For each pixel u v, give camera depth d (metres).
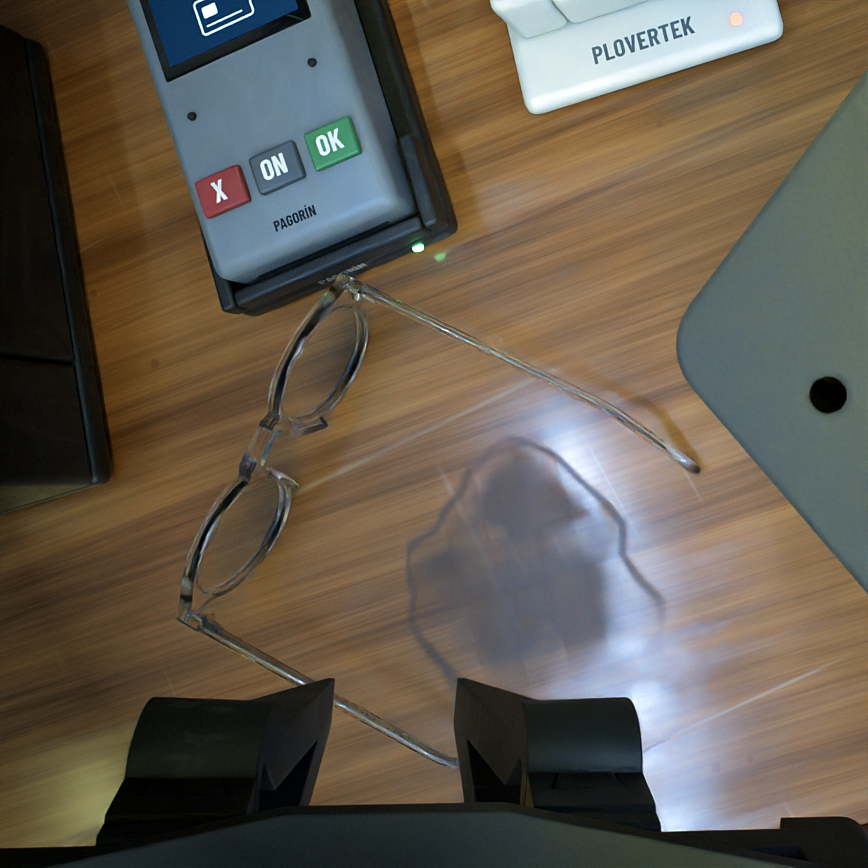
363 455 0.486
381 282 0.495
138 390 0.512
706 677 0.446
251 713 0.199
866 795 0.428
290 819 0.157
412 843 0.161
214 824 0.157
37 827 0.493
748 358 0.093
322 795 0.470
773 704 0.439
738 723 0.441
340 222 0.459
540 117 0.491
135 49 0.536
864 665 0.435
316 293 0.501
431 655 0.468
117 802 0.182
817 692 0.437
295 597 0.484
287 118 0.464
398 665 0.471
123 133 0.531
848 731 0.433
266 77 0.467
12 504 0.490
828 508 0.093
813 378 0.093
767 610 0.444
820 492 0.093
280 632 0.483
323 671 0.477
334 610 0.480
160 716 0.195
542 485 0.468
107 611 0.500
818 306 0.092
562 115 0.489
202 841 0.155
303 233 0.461
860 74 0.465
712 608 0.449
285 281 0.474
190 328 0.511
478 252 0.488
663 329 0.468
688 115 0.478
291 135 0.464
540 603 0.462
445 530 0.475
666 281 0.470
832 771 0.432
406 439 0.483
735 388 0.093
